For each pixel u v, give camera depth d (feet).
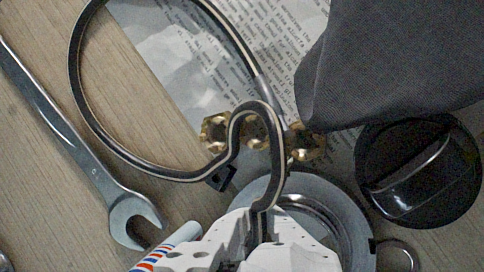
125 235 0.916
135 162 0.900
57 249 1.002
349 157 0.800
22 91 0.981
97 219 0.966
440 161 0.635
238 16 0.845
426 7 0.692
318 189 0.776
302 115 0.739
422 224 0.728
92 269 0.978
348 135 0.799
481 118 0.735
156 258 0.728
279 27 0.823
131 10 0.910
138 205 0.903
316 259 0.489
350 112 0.675
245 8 0.840
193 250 0.484
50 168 0.994
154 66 0.902
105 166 0.936
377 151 0.729
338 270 0.470
